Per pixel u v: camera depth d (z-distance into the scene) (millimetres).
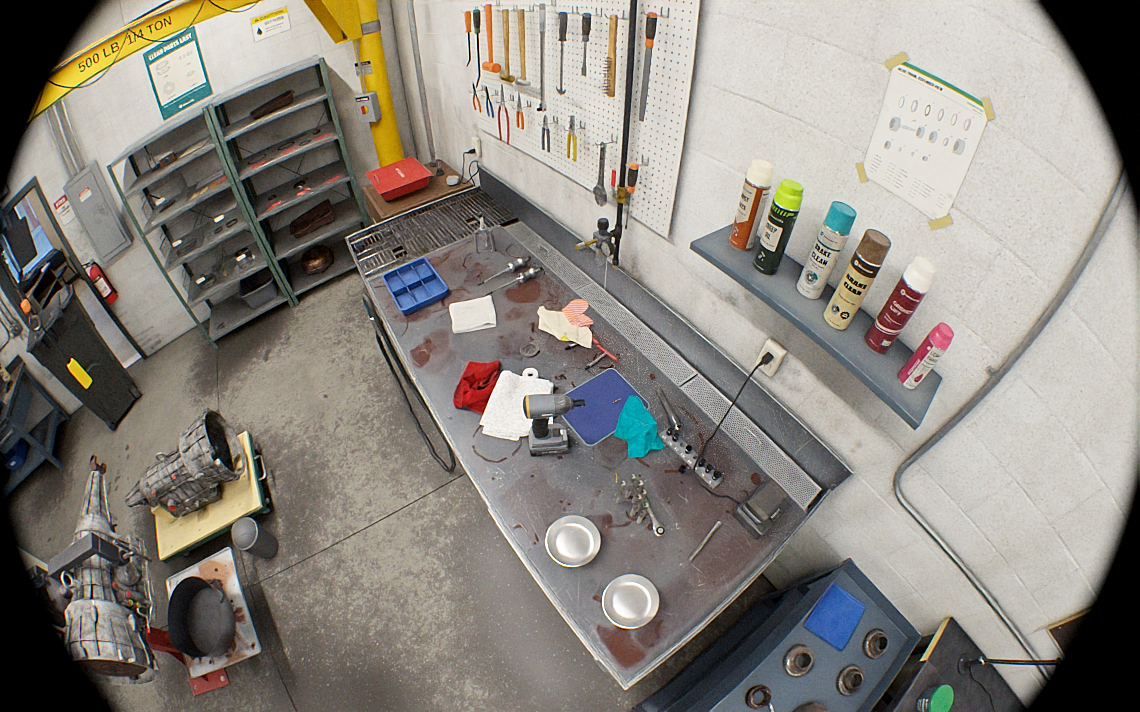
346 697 1308
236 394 2452
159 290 2493
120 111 1451
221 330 2724
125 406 2206
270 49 2039
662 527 1107
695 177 1135
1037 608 473
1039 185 367
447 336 1619
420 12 2043
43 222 2834
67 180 1345
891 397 690
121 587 634
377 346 2759
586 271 1879
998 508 622
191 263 2525
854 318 840
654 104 1082
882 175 669
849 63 595
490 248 2006
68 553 536
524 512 1159
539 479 1230
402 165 2482
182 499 1529
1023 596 529
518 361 1535
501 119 1855
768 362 1153
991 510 643
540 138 1664
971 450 682
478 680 1448
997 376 568
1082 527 370
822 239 774
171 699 981
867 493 1039
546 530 1123
